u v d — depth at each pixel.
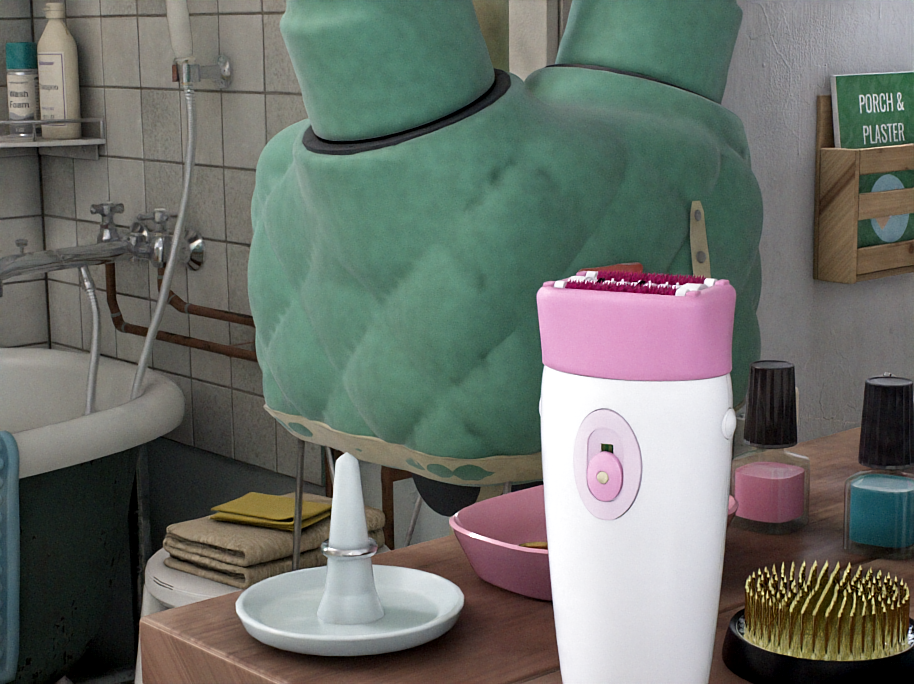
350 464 0.658
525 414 1.295
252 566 2.021
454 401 1.301
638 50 1.443
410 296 1.301
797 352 2.419
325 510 2.105
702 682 0.549
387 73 1.277
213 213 2.577
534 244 1.274
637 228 1.331
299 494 1.528
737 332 1.426
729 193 1.400
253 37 2.445
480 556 0.712
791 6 2.316
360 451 1.401
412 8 1.282
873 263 2.397
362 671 0.629
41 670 2.357
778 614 0.609
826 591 0.623
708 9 1.469
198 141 2.583
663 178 1.358
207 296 2.618
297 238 1.398
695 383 0.524
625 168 1.337
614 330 0.524
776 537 0.783
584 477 0.535
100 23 2.749
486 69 1.325
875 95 2.422
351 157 1.297
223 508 2.110
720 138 1.422
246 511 2.098
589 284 0.535
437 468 1.330
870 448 0.749
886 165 2.388
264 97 2.446
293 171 1.400
